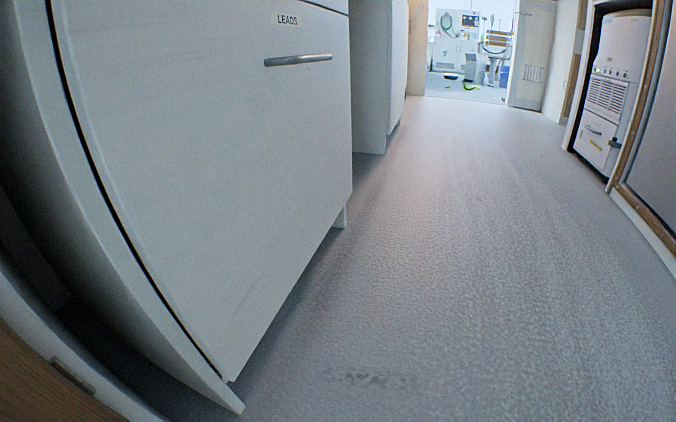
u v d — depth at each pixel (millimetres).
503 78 3670
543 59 1926
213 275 232
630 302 408
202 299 220
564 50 1586
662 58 477
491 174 967
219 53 191
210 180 213
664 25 413
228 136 225
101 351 383
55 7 75
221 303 246
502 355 381
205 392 308
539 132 1527
